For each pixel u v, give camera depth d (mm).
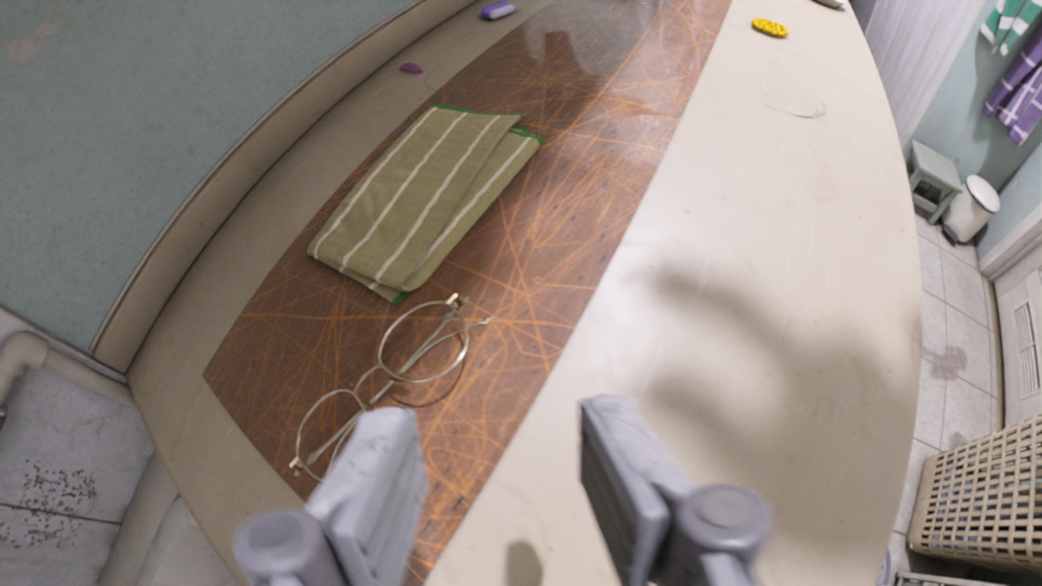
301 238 280
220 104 277
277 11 276
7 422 139
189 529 262
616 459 64
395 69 403
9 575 120
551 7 426
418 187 267
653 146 262
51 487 178
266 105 324
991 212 775
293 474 189
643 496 53
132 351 260
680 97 288
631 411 81
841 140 243
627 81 308
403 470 76
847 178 223
